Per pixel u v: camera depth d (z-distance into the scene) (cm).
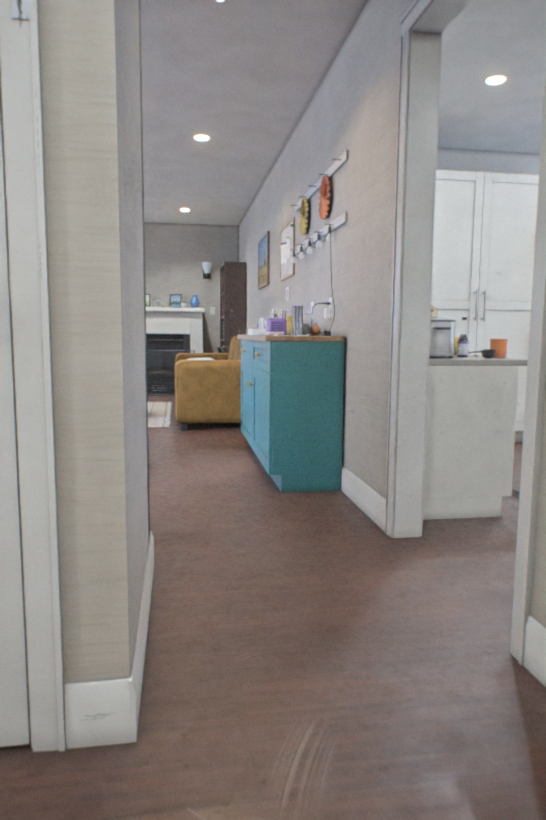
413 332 247.2
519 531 159.9
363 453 298.1
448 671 155.6
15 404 117.6
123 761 122.0
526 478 156.1
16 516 119.3
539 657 151.5
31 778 117.2
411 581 212.2
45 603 121.0
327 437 329.7
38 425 116.5
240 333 794.3
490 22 301.2
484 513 287.5
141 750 125.3
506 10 289.9
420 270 244.4
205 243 871.8
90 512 121.5
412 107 235.7
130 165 146.1
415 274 244.3
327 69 356.2
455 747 127.0
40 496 118.3
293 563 227.9
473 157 510.4
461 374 276.8
